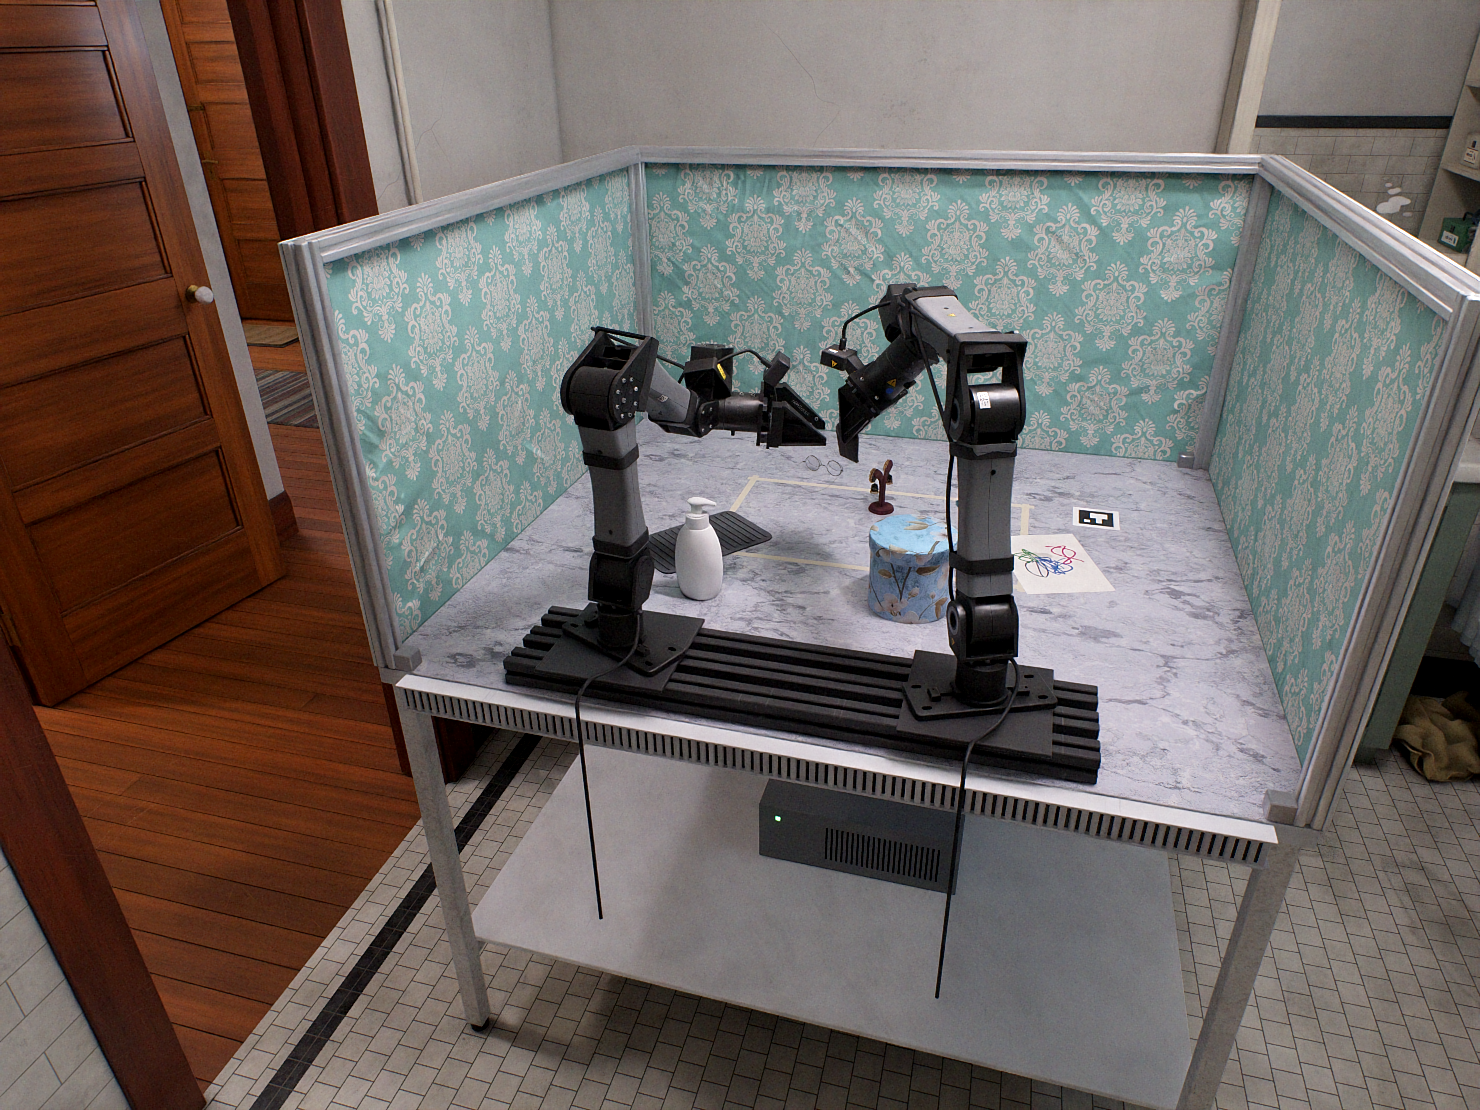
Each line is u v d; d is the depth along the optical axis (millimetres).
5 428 2541
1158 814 1170
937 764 1252
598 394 1210
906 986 1670
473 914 1821
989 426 1163
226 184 6208
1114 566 1699
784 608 1593
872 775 1252
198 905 2144
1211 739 1286
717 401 1490
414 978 1967
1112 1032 1587
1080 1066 1537
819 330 2187
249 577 3303
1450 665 2674
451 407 1570
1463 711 2569
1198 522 1844
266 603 3286
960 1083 1753
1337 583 1188
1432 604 2209
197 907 2142
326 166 1795
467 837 2309
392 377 1414
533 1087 1759
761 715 1319
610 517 1322
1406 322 1074
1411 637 2256
